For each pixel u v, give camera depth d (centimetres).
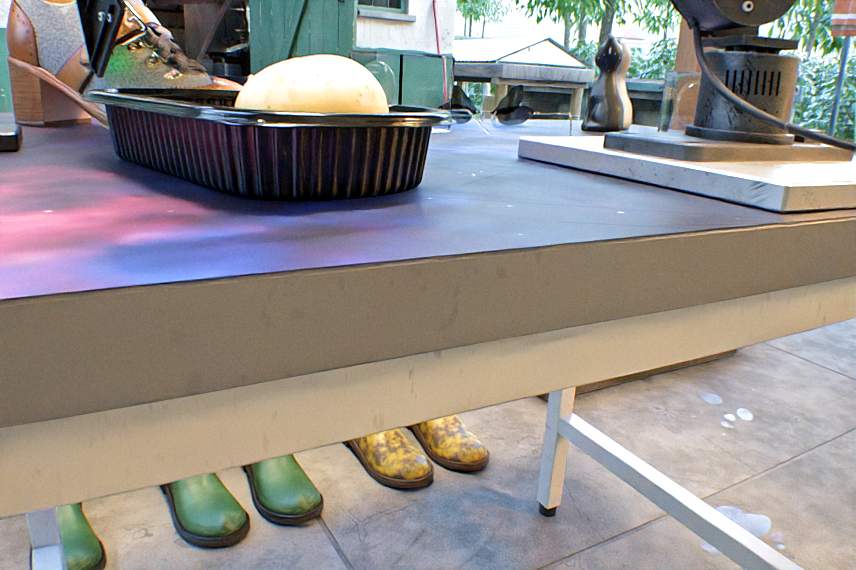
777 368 195.4
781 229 29.4
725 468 141.8
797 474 140.2
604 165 41.1
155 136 32.0
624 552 114.6
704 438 153.8
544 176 39.6
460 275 21.3
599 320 25.2
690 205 32.2
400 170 30.6
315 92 27.8
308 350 19.3
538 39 692.7
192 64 51.7
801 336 222.7
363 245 21.4
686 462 143.5
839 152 44.4
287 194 27.6
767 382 185.5
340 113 26.2
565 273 23.6
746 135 41.0
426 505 124.4
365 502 124.3
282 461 123.6
